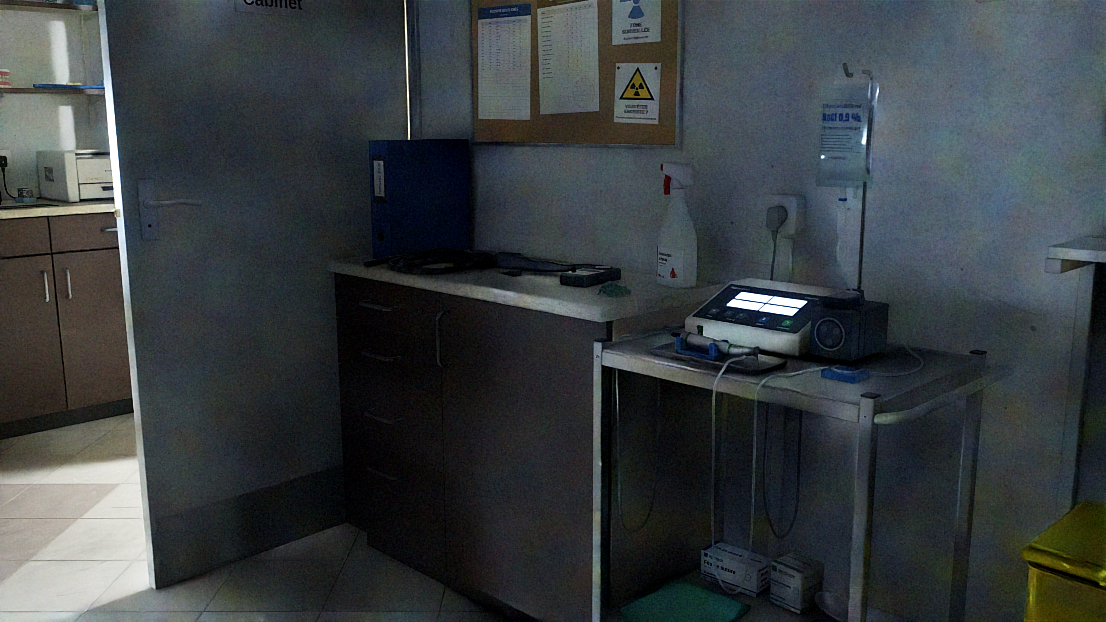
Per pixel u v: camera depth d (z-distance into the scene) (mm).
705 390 2245
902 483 1998
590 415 2043
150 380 2503
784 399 1548
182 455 2593
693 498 2269
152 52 2399
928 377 1607
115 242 4001
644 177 2369
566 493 2129
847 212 2002
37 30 4166
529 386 2166
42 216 3825
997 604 1892
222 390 2654
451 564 2469
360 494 2733
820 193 2040
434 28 2850
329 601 2538
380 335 2554
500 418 2253
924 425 1947
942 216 1864
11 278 3746
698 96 2224
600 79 2409
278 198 2702
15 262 3748
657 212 2355
